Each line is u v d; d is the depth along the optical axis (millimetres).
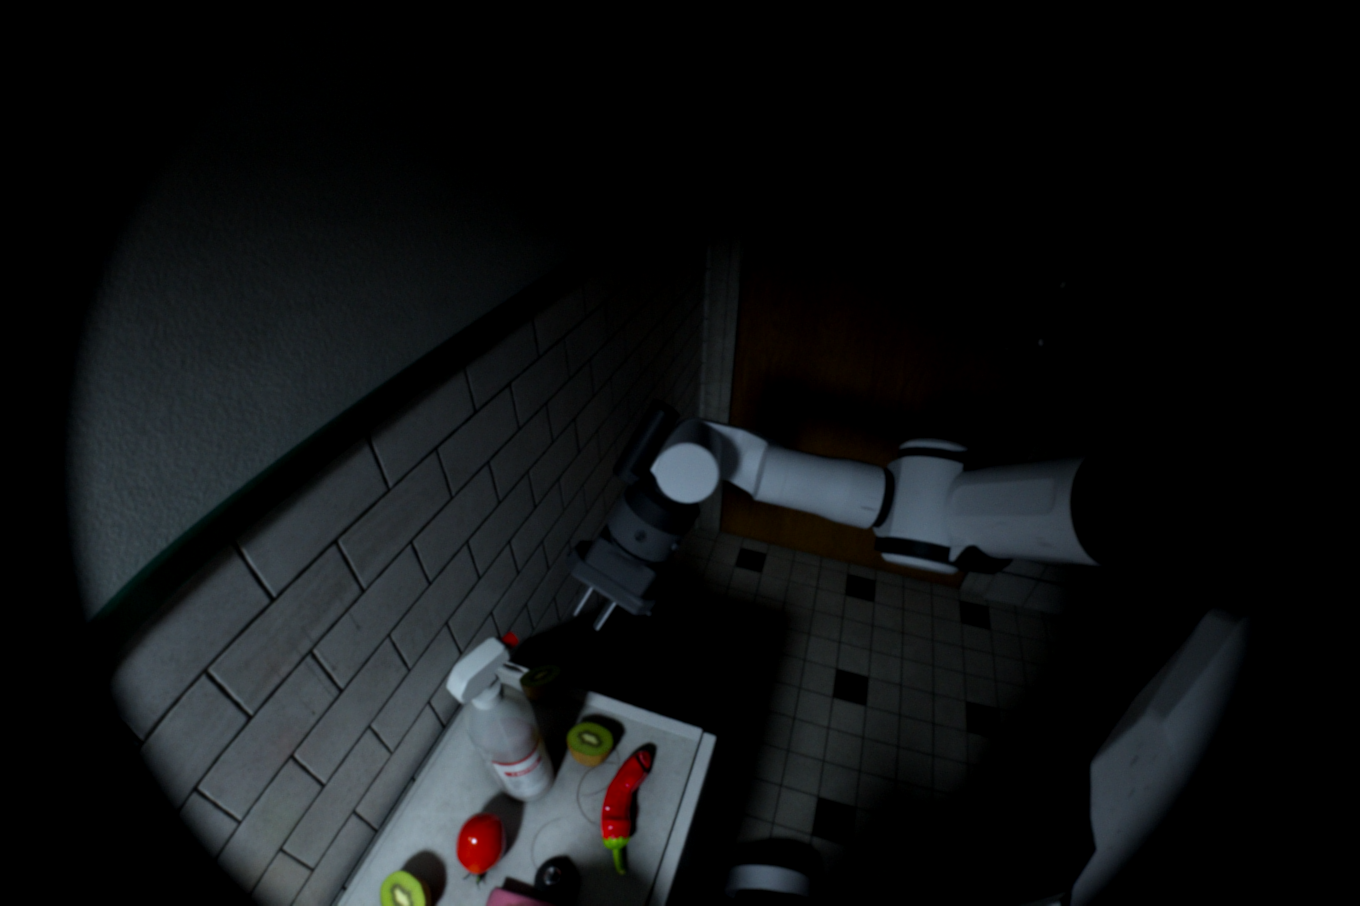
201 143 287
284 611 427
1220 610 217
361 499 494
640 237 1011
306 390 416
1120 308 1199
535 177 655
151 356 293
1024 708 1531
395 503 539
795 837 1278
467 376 611
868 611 1837
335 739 505
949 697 1575
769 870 1061
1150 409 1308
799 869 1217
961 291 1326
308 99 352
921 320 1404
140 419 294
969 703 1555
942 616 1815
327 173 386
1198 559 258
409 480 553
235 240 331
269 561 406
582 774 646
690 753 669
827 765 1425
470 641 727
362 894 518
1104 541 348
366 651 534
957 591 1900
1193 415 276
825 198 1308
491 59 525
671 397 1440
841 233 1344
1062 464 396
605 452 1065
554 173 693
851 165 1244
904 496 538
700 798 666
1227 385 1190
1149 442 303
